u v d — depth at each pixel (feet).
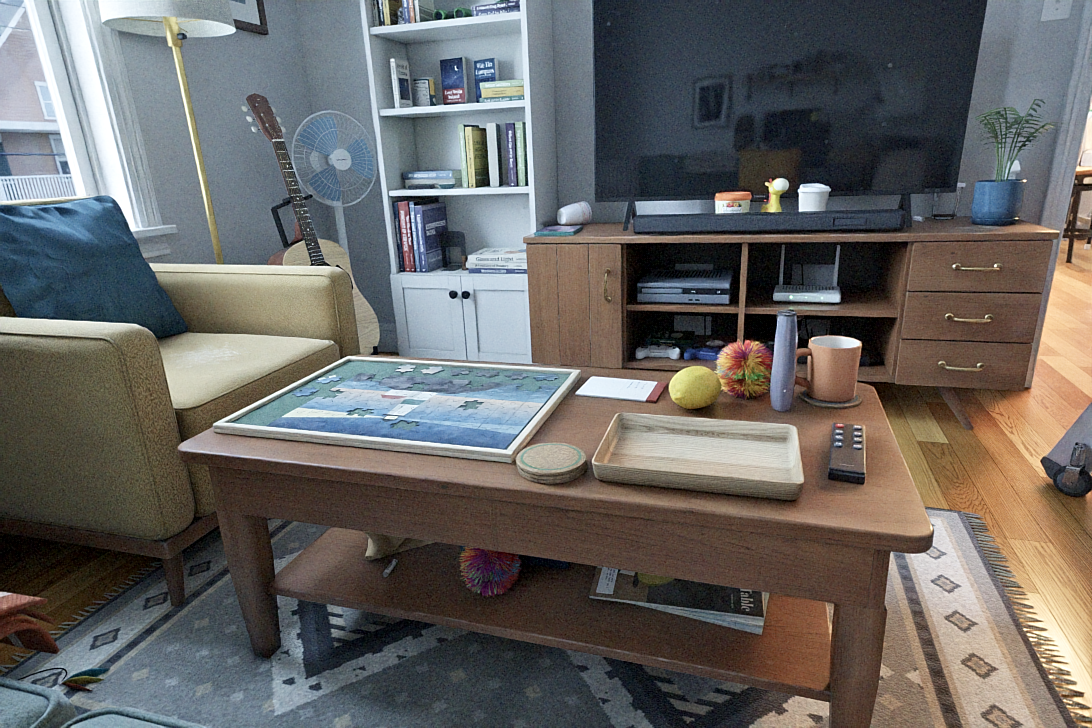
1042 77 6.989
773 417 3.633
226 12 6.534
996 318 6.270
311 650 4.123
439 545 4.288
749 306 7.085
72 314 5.130
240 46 8.287
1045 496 5.539
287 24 9.048
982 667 3.787
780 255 7.956
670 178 7.549
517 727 3.502
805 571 2.790
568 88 8.423
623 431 3.503
